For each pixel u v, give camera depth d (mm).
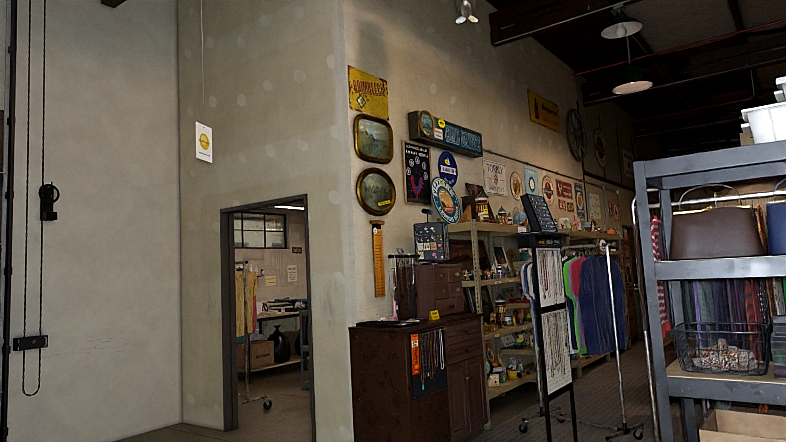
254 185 5095
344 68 4491
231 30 5432
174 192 5780
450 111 5808
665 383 1924
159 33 5843
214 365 5305
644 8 7228
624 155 11674
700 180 2274
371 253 4487
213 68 5579
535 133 7706
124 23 5542
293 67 4861
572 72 9387
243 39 5310
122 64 5477
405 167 4960
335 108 4528
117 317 5170
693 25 7840
